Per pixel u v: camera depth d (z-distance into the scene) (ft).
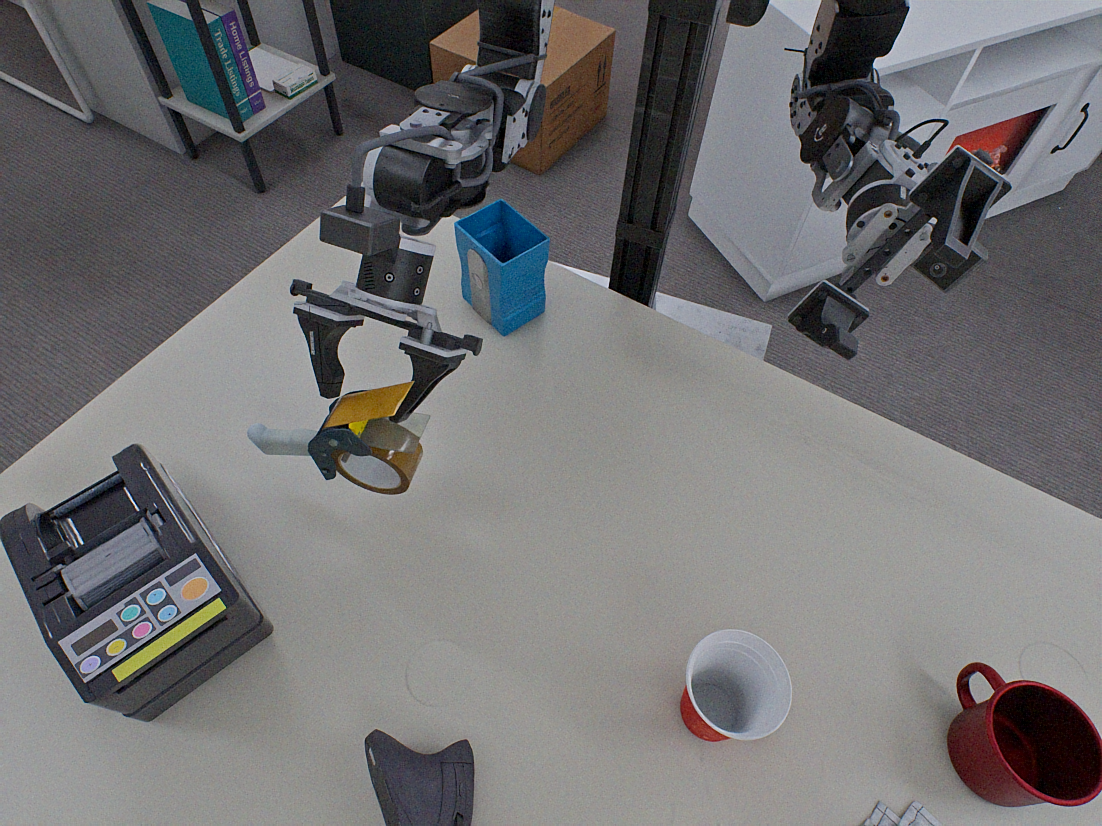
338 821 1.866
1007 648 2.193
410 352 1.881
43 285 6.100
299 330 2.801
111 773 1.909
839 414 2.671
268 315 2.838
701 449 2.560
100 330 5.846
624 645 2.153
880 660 2.157
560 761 1.967
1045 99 5.737
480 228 2.718
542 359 2.765
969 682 2.130
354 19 7.666
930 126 5.286
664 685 2.092
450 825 1.761
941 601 2.271
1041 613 2.261
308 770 1.931
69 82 6.937
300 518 2.348
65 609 1.719
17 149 7.107
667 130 2.514
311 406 2.600
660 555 2.323
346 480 2.434
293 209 6.763
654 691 2.081
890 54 4.623
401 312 1.897
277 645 2.114
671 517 2.402
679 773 1.961
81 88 7.312
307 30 7.791
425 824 1.715
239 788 1.900
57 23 6.651
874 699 2.092
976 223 1.506
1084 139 6.601
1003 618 2.247
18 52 8.070
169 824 1.848
